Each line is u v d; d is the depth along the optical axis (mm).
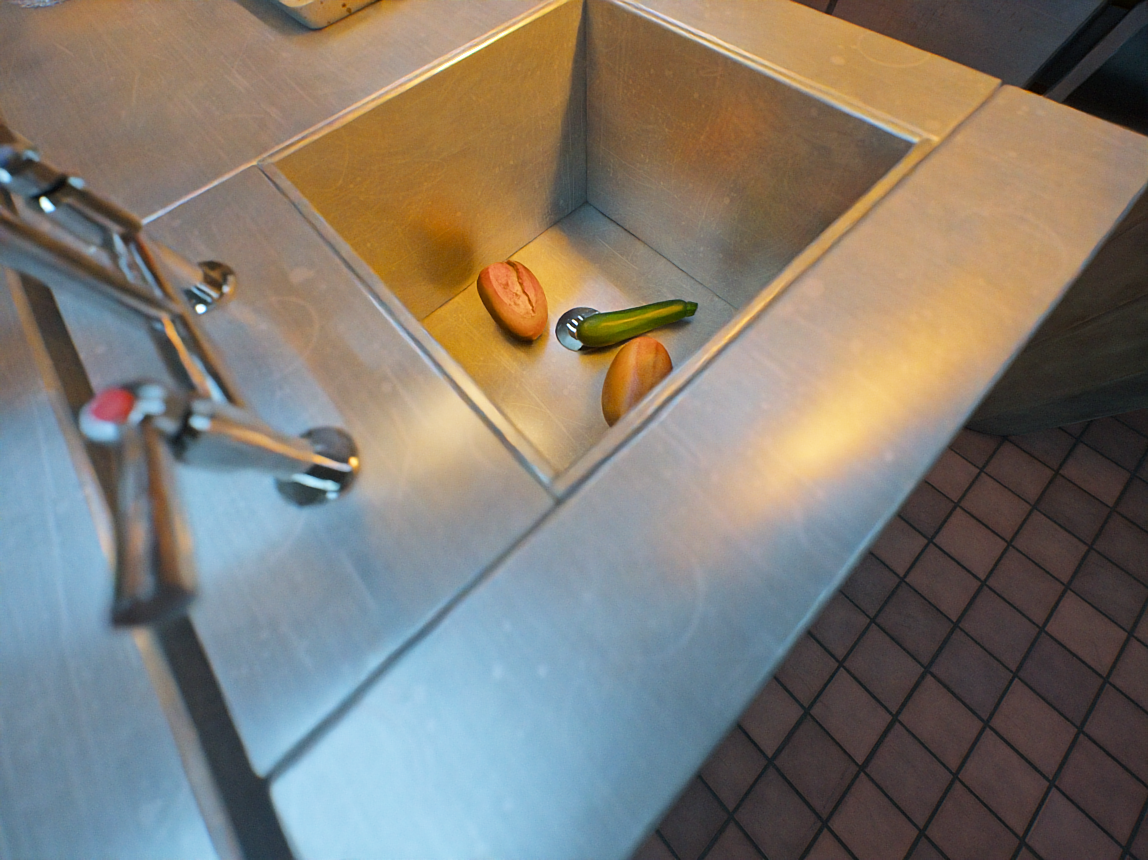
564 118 503
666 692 165
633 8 383
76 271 151
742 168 406
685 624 175
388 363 238
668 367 450
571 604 180
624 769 156
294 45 393
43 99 380
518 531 195
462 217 500
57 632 188
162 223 299
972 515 1010
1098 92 1352
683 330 548
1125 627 897
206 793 162
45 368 253
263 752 165
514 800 154
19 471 223
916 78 316
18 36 435
